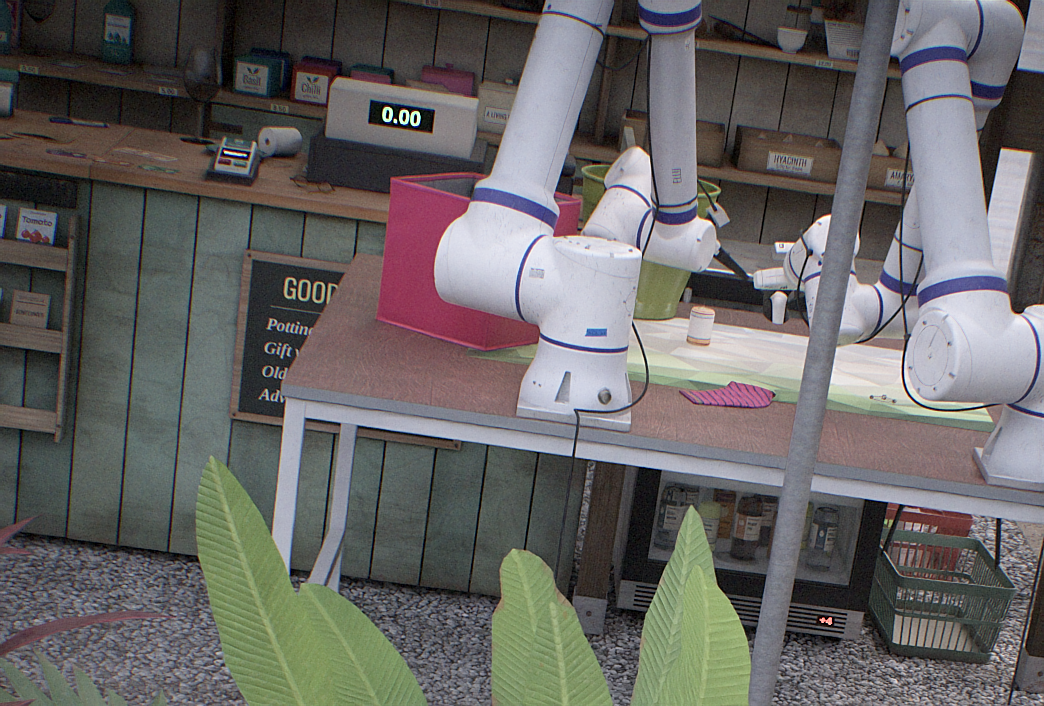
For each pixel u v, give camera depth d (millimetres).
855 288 4804
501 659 2933
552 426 4437
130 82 7193
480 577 6089
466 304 4527
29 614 5584
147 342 5870
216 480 2474
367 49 7589
